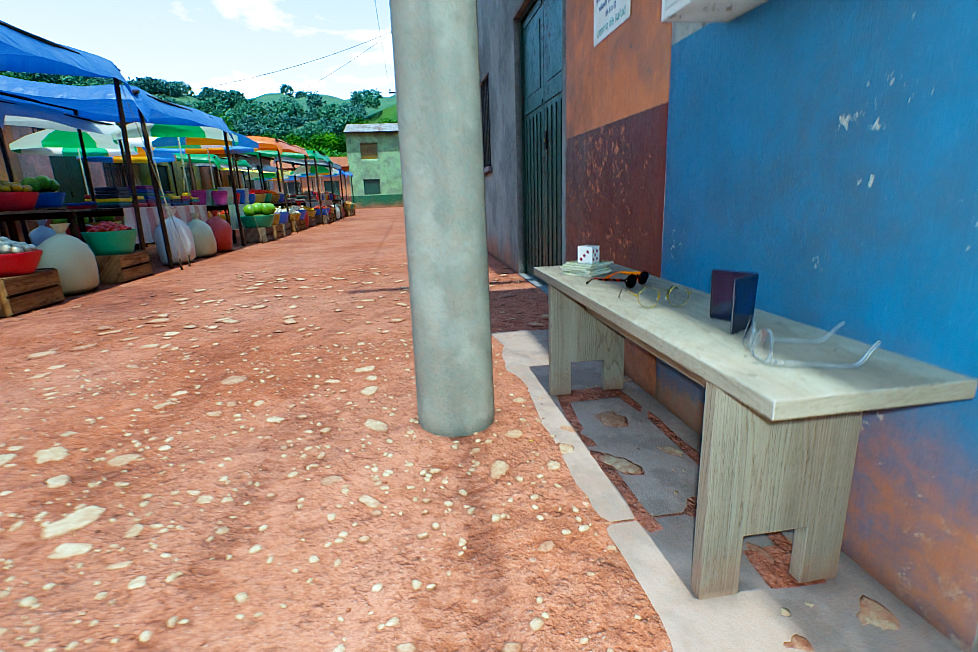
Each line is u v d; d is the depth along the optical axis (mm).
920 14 750
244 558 1022
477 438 1485
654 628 818
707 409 798
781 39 1023
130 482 1314
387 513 1147
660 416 1569
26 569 1009
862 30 845
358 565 991
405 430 1546
